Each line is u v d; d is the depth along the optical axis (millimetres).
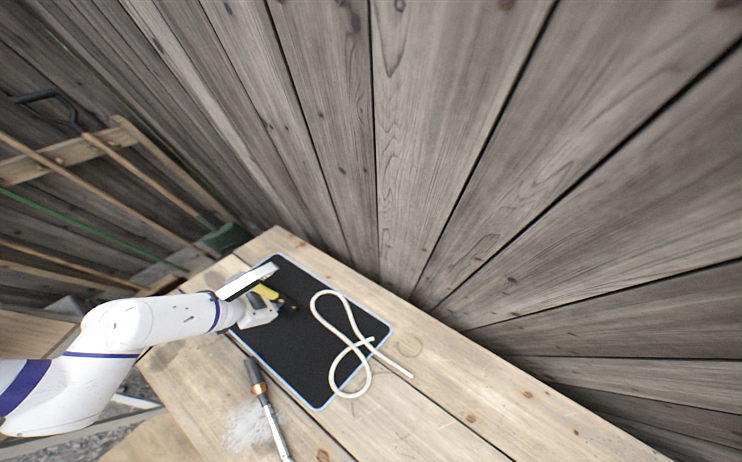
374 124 309
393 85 247
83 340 404
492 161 252
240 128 555
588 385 594
